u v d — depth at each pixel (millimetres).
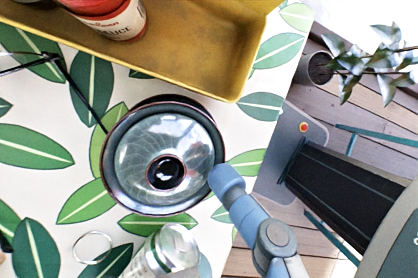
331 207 586
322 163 696
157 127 137
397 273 212
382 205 480
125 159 133
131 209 143
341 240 1340
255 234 98
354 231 503
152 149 133
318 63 939
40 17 161
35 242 181
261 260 92
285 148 828
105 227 198
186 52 198
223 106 221
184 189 145
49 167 179
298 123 833
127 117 136
